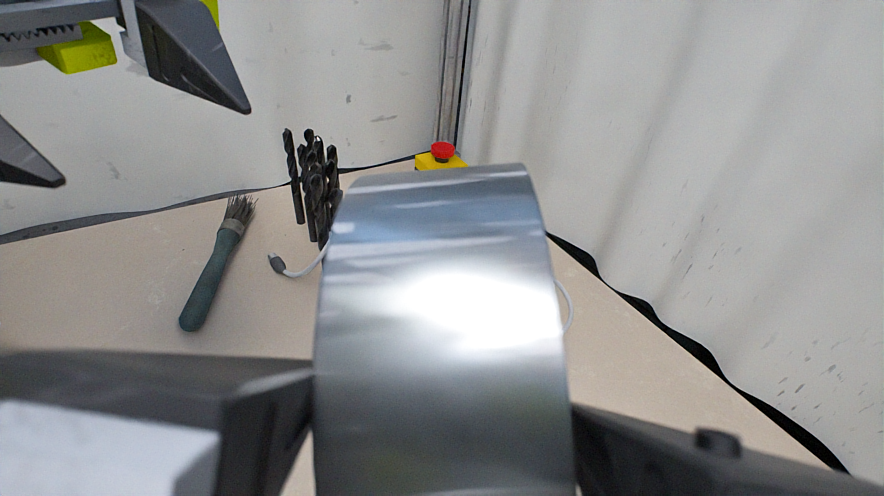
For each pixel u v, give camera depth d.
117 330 0.458
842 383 0.405
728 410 0.455
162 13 0.174
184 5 0.182
